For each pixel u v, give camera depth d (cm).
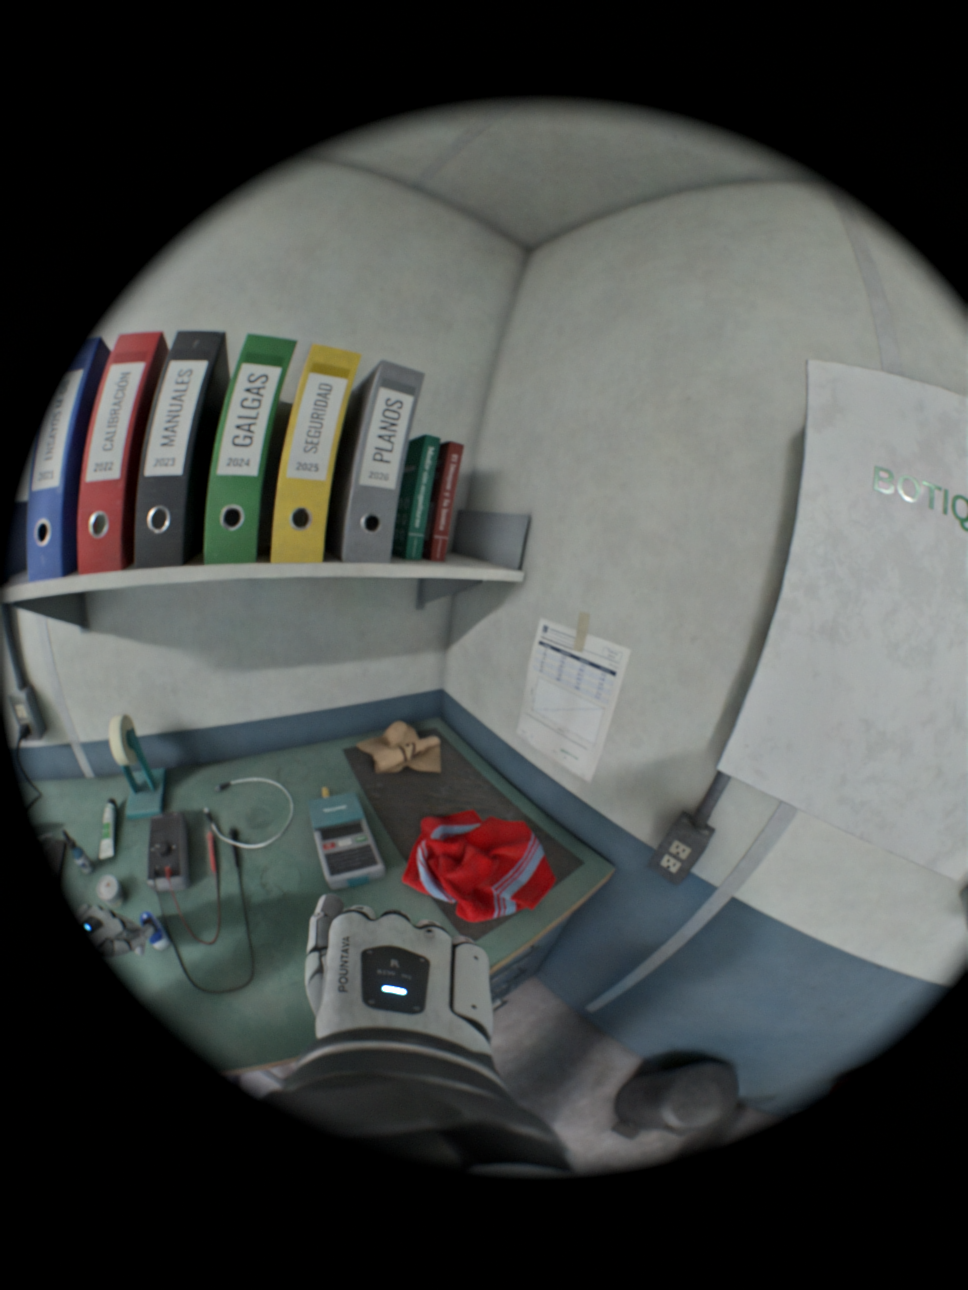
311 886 38.7
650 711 53.6
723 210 22.7
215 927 22.0
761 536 38.8
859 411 17.1
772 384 32.6
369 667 81.8
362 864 44.0
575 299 53.4
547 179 28.9
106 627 29.0
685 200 26.2
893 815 17.1
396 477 44.6
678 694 49.9
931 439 12.3
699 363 39.6
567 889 52.1
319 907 12.7
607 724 58.8
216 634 50.5
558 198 35.8
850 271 14.5
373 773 71.5
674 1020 45.5
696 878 46.9
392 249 39.4
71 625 21.2
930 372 13.6
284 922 30.0
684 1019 43.6
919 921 15.4
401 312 51.3
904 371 17.0
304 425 31.9
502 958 36.6
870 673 20.3
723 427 39.7
